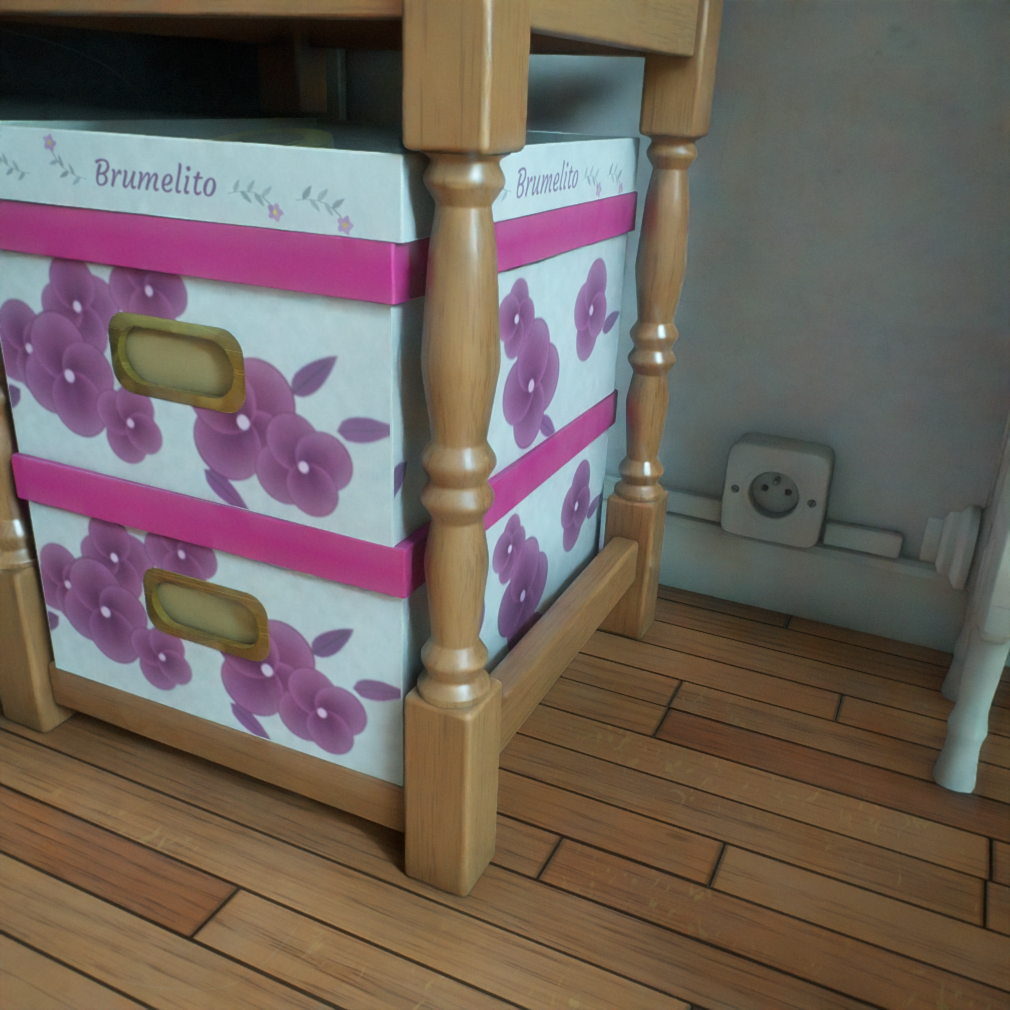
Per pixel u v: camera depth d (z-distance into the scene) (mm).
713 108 748
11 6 464
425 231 434
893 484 787
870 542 800
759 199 756
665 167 666
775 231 759
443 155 393
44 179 490
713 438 838
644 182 789
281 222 440
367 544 487
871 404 773
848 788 636
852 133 714
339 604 514
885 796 630
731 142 751
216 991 476
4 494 598
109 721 633
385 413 456
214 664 571
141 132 617
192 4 423
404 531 489
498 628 629
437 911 527
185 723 600
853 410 781
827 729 696
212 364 499
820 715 711
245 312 471
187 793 606
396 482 471
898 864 574
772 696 731
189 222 462
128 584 578
